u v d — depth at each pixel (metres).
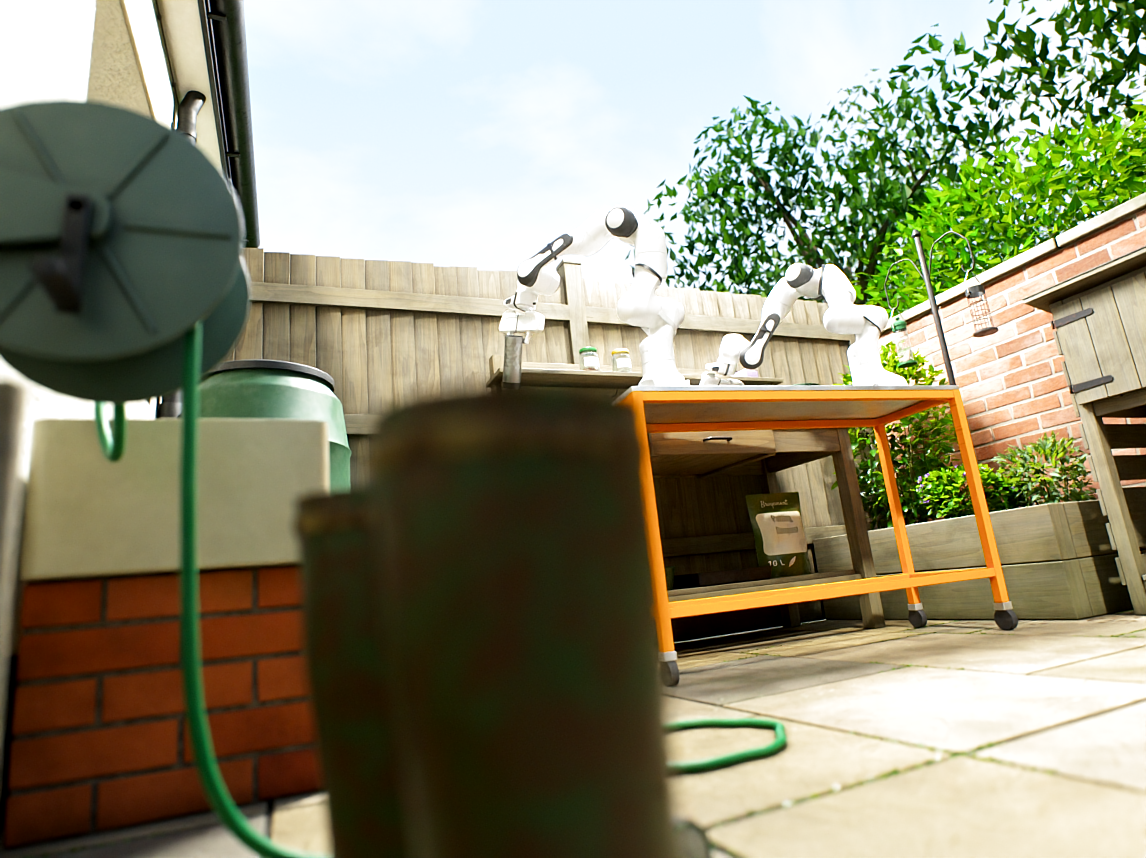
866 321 2.505
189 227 0.785
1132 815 0.662
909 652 1.922
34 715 0.944
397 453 0.274
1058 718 1.049
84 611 0.998
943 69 5.485
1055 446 2.673
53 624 0.980
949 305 3.349
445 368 2.885
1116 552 2.382
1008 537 2.429
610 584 0.277
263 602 1.095
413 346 2.845
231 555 1.077
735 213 6.208
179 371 0.897
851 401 2.360
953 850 0.630
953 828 0.680
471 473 0.264
